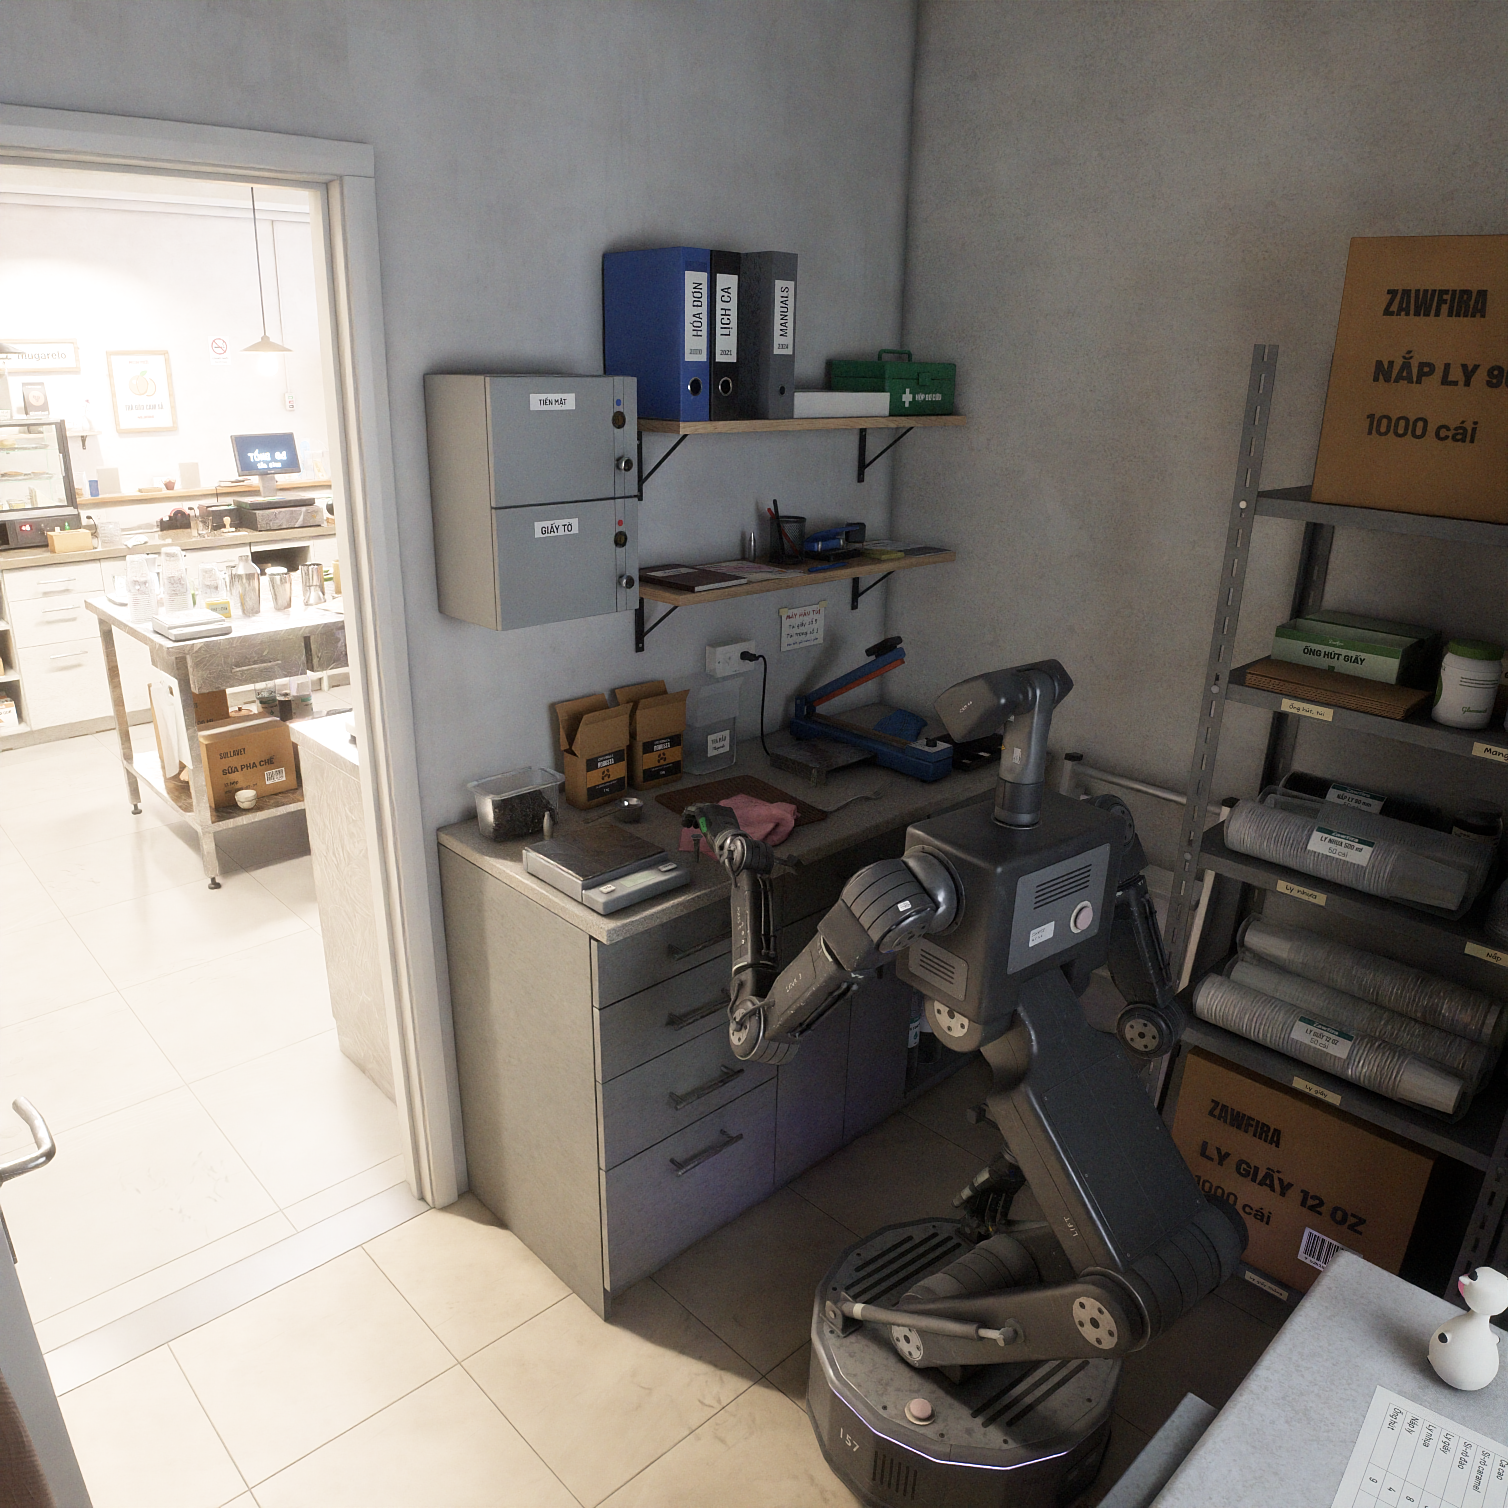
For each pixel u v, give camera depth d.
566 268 2.042
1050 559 2.564
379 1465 1.810
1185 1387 1.985
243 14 1.557
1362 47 1.865
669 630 2.449
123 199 7.143
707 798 2.324
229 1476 1.774
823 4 2.288
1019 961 1.476
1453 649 1.682
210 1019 3.062
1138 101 2.173
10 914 3.599
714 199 2.231
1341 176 1.942
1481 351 1.536
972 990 1.465
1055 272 2.392
